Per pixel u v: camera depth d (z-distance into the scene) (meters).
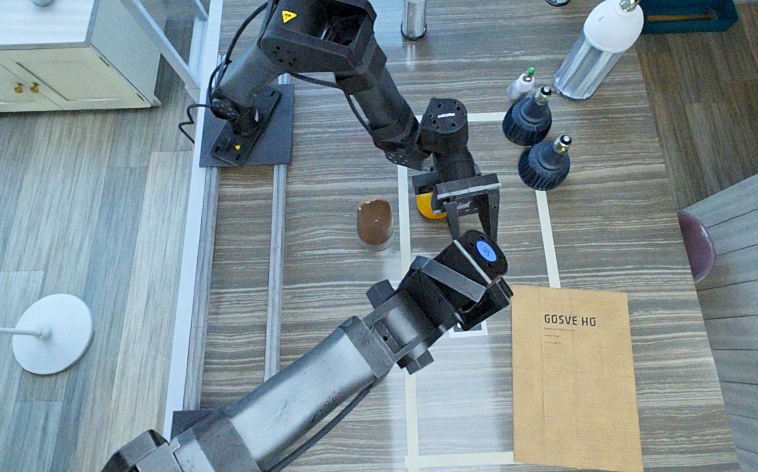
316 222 0.788
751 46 1.805
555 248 0.762
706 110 1.722
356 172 0.816
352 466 0.668
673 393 0.686
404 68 0.882
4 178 1.718
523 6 0.921
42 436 1.430
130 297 1.561
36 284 1.585
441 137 0.581
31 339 1.488
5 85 1.577
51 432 1.432
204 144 0.813
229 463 0.277
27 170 1.726
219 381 0.711
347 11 0.504
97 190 1.691
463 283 0.391
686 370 0.696
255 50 0.530
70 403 1.458
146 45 1.701
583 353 0.704
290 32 0.464
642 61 1.798
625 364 0.697
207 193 0.789
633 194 0.788
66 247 1.624
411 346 0.366
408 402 0.693
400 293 0.393
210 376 0.713
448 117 0.576
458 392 0.695
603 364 0.698
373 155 0.826
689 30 1.818
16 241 1.637
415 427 0.682
